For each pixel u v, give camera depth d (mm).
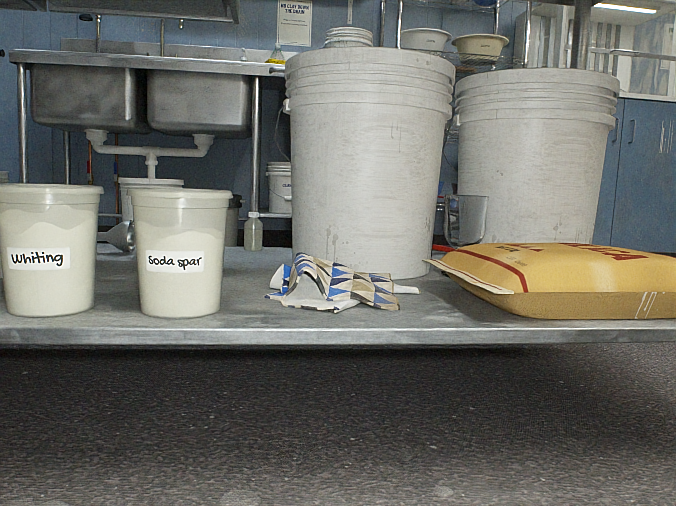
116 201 2828
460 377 1056
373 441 777
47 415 810
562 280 624
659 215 2677
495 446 775
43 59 2174
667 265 662
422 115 843
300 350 1187
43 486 624
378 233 851
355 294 676
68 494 611
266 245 3002
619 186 2623
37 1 1063
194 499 616
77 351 1112
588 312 643
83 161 2813
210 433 780
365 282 709
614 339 620
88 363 1044
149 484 641
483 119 938
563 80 868
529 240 931
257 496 628
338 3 2878
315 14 2870
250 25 2832
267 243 3002
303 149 879
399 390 977
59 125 2304
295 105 868
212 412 851
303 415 855
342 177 840
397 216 855
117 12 1132
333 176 846
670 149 2634
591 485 676
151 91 2299
